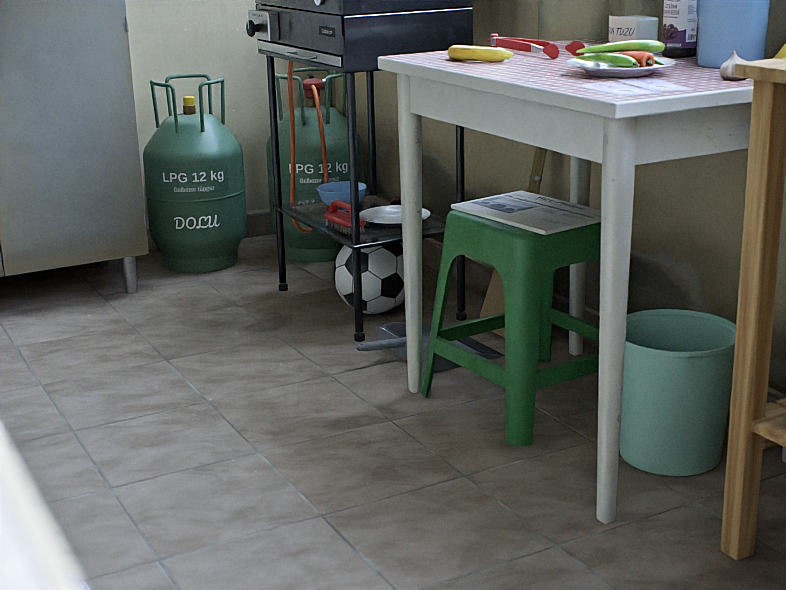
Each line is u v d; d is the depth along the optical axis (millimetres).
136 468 2285
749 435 1840
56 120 3089
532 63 2236
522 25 2912
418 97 2366
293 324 3073
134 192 3241
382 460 2292
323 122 3511
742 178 2331
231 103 3773
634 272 2683
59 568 222
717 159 2384
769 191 1719
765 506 2079
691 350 2316
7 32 2973
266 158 3881
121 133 3180
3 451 272
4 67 2992
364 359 2817
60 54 3049
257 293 3334
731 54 1951
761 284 1763
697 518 2044
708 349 2291
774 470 2210
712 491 2137
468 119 2210
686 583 1848
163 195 3454
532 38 2883
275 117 3195
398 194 3656
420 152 2445
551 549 1957
